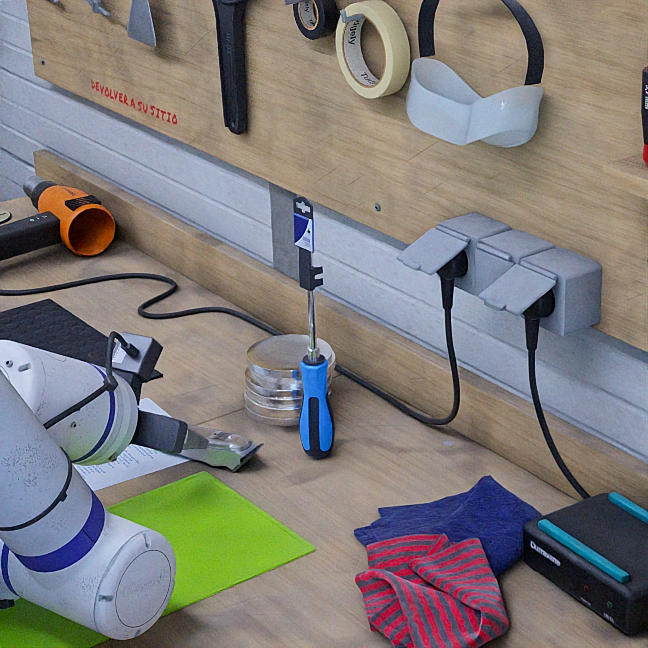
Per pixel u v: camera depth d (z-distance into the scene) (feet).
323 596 5.186
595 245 5.253
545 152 5.331
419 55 5.741
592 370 5.544
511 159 5.482
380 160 6.106
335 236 6.635
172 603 5.170
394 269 6.352
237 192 7.190
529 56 5.099
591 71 5.054
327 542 5.476
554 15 5.123
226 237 7.379
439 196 5.866
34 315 7.257
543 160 5.350
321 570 5.322
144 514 5.673
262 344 6.372
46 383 4.930
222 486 5.829
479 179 5.652
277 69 6.520
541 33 5.194
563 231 5.363
